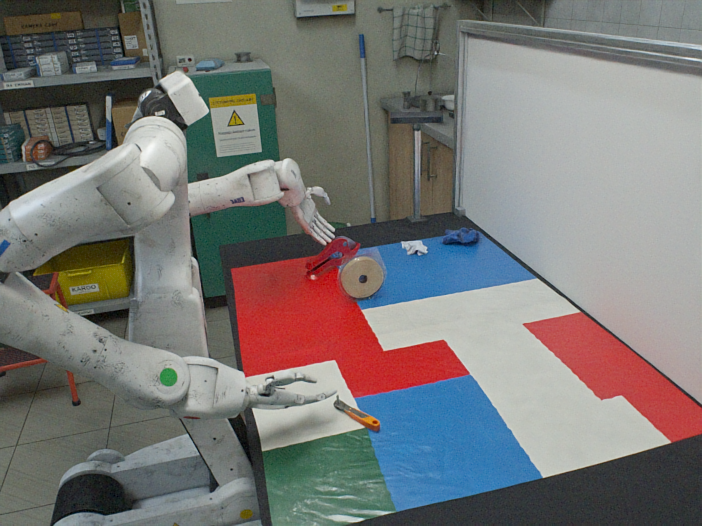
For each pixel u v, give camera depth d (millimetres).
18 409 2331
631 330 1288
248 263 1795
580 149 1368
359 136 3207
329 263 1708
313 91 3047
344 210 3363
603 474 975
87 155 2526
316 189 1605
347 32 2968
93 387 2440
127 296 2876
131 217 820
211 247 2782
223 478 1321
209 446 1275
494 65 1699
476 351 1315
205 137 2569
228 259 1829
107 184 793
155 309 1078
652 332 1223
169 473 1442
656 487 944
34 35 2512
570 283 1491
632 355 1269
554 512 912
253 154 2652
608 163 1279
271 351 1355
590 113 1312
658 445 1026
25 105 2740
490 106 1760
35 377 2523
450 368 1262
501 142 1729
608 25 2169
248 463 1322
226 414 996
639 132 1172
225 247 1914
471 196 1987
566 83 1381
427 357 1304
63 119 2678
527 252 1679
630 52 1121
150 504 1438
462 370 1254
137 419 2243
